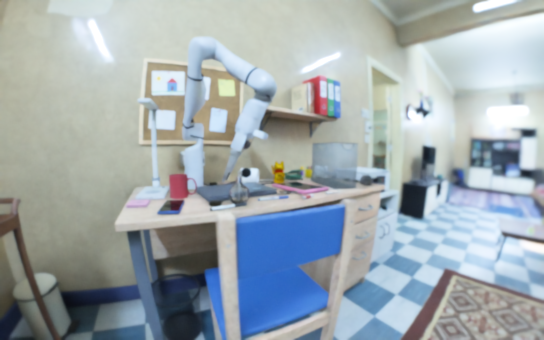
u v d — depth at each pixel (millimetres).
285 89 1458
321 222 484
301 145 1583
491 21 1367
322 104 1338
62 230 788
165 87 1022
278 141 1467
